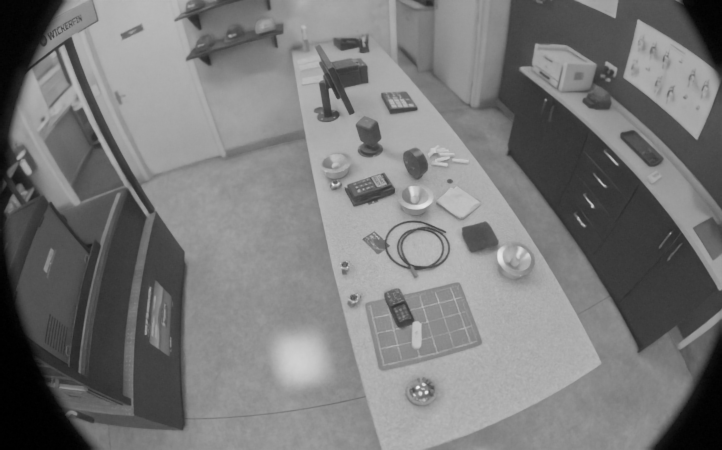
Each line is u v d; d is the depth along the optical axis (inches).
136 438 49.56
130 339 48.23
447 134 59.90
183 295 80.03
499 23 108.64
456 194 48.72
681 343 53.98
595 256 74.92
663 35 46.00
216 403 59.82
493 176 106.07
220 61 94.66
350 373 65.94
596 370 58.55
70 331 35.08
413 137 59.60
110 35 72.72
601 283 74.72
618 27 60.07
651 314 53.98
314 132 62.52
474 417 27.55
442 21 133.36
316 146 59.30
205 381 63.44
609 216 67.48
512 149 107.60
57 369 24.76
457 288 38.34
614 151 60.42
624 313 65.86
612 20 61.03
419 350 33.37
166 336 61.97
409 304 37.37
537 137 91.63
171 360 60.15
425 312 36.51
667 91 51.48
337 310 76.96
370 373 31.97
